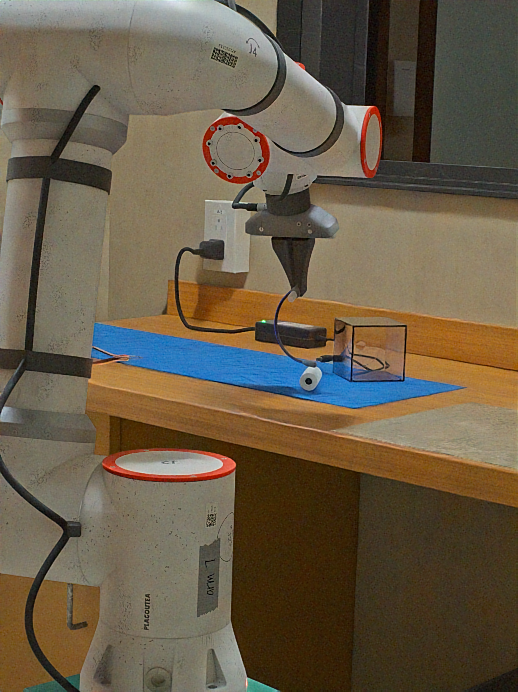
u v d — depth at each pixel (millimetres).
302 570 2442
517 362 2282
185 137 2713
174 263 2758
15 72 1443
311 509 2439
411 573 2471
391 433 1819
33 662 2261
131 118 2797
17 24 1437
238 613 2345
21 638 2275
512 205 2289
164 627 1373
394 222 2433
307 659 2479
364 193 2467
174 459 1424
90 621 2170
